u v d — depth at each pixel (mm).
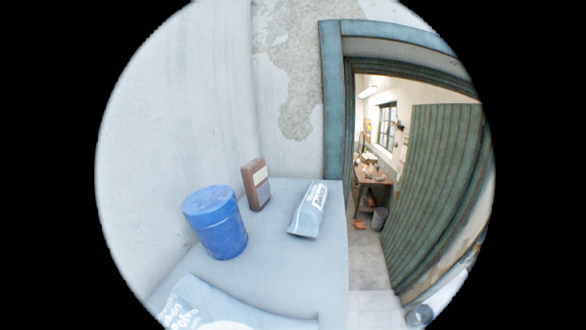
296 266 188
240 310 101
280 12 279
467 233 458
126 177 108
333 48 300
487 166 340
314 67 352
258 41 343
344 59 425
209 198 187
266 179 342
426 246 814
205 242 171
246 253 211
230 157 352
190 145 225
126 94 87
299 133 456
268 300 137
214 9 164
